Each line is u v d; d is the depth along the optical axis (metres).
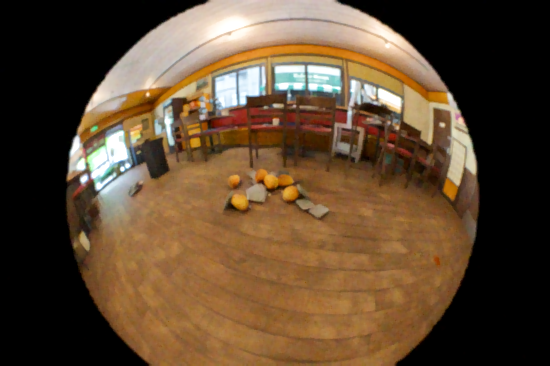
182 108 2.490
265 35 0.939
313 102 0.973
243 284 0.412
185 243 0.554
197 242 0.569
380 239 0.530
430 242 0.369
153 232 0.584
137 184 1.115
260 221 0.709
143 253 0.437
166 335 0.141
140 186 1.143
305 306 0.332
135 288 0.247
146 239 0.525
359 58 1.002
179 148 2.906
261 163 1.534
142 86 1.081
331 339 0.206
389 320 0.169
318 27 0.523
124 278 0.248
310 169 1.358
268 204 0.839
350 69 1.279
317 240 0.584
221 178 1.207
